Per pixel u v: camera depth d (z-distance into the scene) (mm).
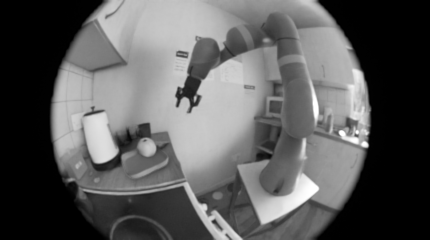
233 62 839
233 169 1121
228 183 1144
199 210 147
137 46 416
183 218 121
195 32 596
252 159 1318
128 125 510
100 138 184
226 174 1103
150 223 87
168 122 660
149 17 358
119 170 208
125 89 458
